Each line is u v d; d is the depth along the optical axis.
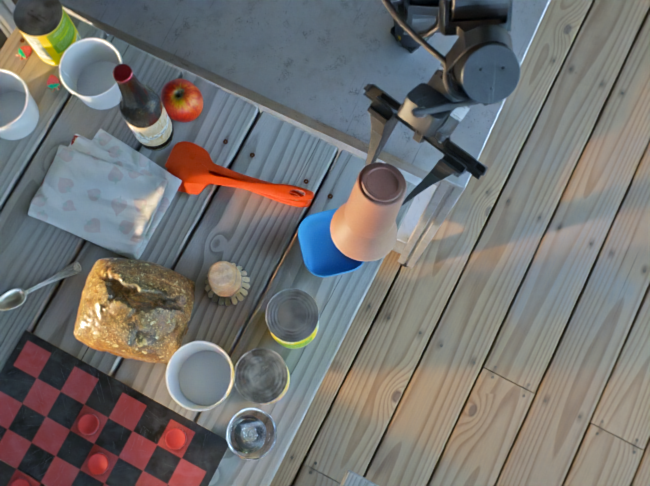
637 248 2.008
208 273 1.152
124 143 1.275
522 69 2.105
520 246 2.009
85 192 1.251
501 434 1.917
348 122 1.310
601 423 1.922
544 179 2.044
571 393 1.936
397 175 0.930
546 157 2.056
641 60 2.110
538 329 1.967
